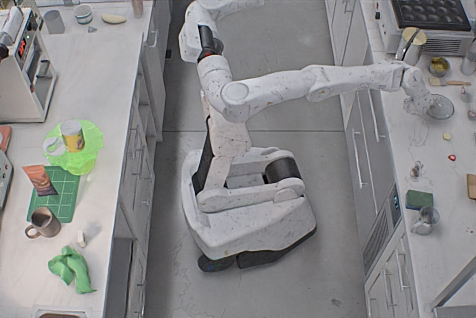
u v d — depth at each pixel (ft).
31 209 6.129
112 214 6.101
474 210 6.069
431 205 6.001
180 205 9.557
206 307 8.493
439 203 6.133
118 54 7.553
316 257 8.965
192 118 10.662
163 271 8.848
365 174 8.335
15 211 6.124
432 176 6.345
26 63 6.279
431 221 5.666
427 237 5.888
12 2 8.597
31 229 5.990
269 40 11.896
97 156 6.559
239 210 8.095
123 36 7.765
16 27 5.923
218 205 7.979
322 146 10.250
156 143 10.327
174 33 12.062
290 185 8.009
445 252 5.777
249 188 7.952
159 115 9.832
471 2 8.222
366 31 7.843
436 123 6.802
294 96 5.341
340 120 10.602
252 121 10.604
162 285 8.708
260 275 8.797
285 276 8.781
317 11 12.456
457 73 7.309
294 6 12.559
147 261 8.951
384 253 7.138
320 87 5.343
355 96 9.047
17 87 6.227
